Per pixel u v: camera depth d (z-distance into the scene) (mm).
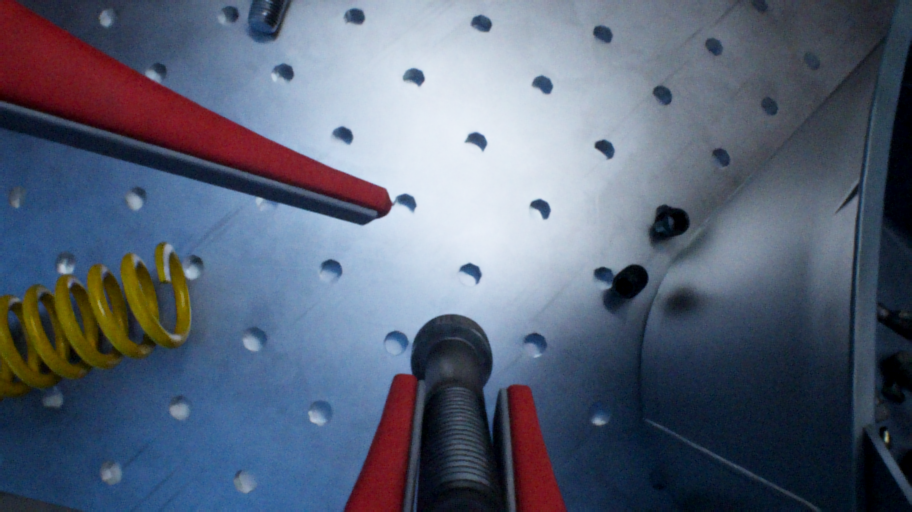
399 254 341
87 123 76
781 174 204
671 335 284
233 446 317
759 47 384
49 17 339
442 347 119
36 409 308
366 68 354
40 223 322
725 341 209
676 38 378
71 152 330
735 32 383
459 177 350
